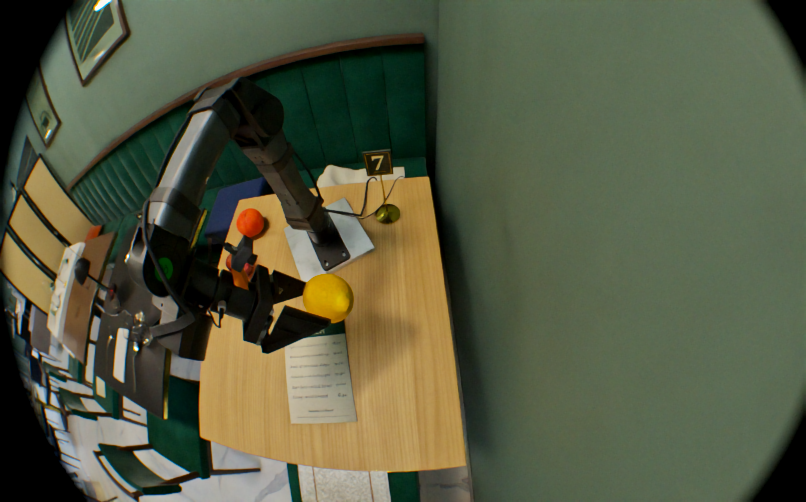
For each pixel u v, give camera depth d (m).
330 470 0.555
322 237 0.600
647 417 0.112
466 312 0.854
